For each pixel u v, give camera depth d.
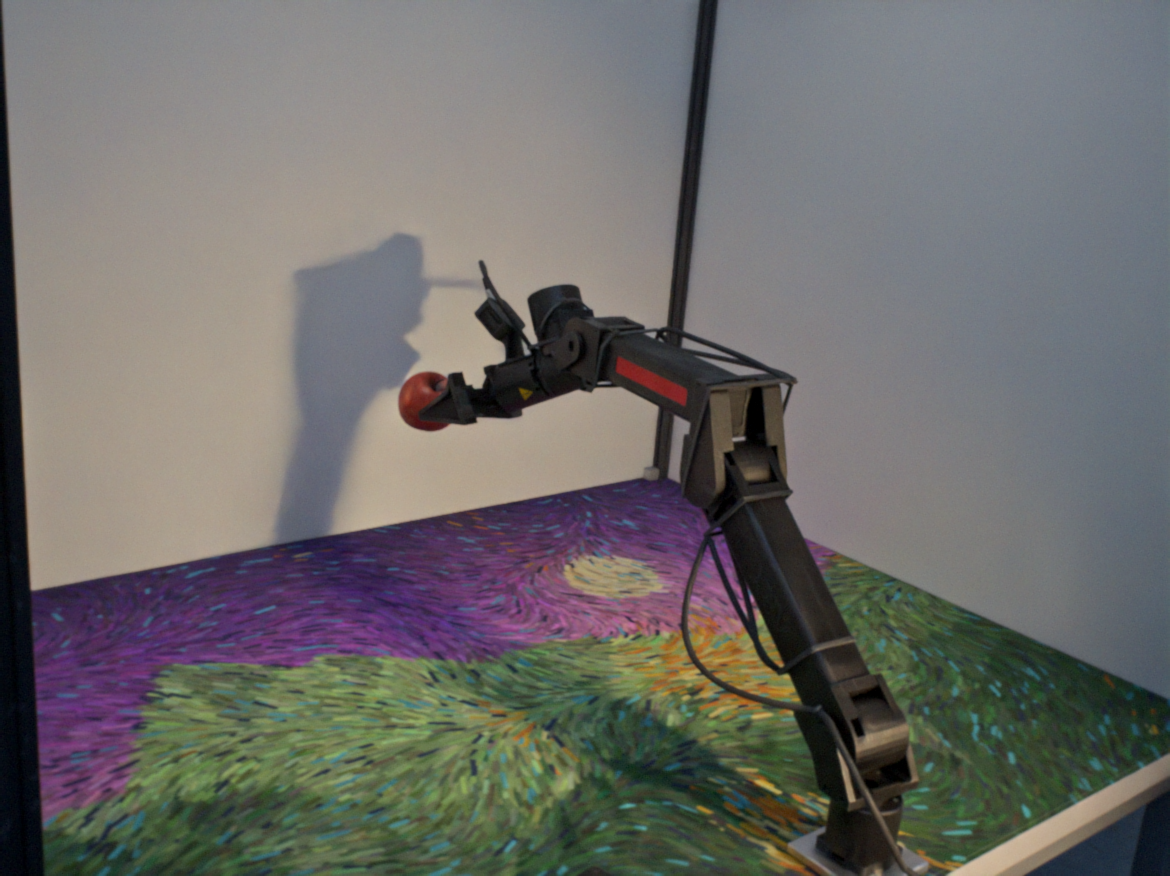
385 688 1.330
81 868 1.011
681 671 1.421
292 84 1.512
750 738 1.292
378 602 1.530
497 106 1.699
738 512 1.155
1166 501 1.426
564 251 1.837
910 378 1.678
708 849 1.103
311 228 1.579
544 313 1.415
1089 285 1.466
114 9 1.364
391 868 1.043
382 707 1.292
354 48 1.548
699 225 1.949
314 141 1.549
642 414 2.027
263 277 1.557
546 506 1.900
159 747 1.188
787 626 1.111
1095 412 1.480
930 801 1.206
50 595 1.476
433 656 1.408
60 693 1.267
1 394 0.494
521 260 1.794
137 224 1.443
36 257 1.385
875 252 1.697
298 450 1.654
